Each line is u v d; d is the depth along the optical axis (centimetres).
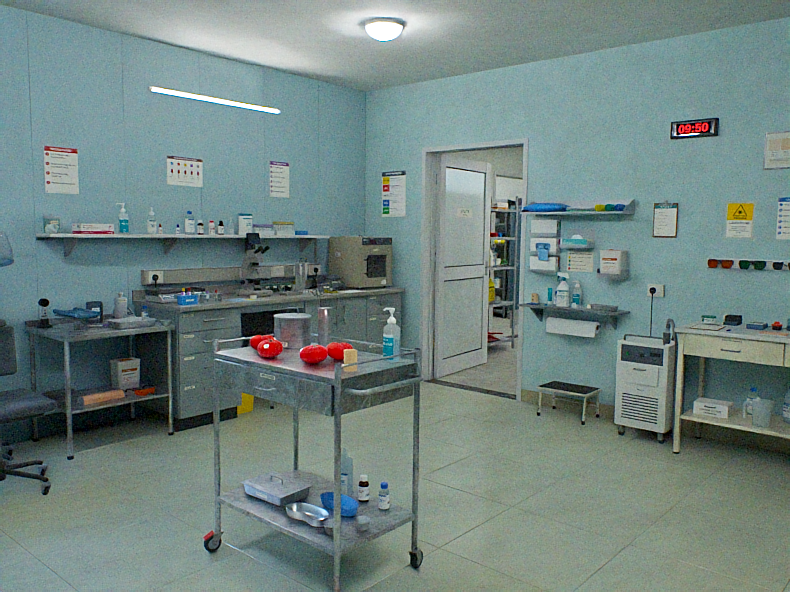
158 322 456.8
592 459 412.9
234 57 524.8
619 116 485.7
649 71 469.9
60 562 278.7
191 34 464.5
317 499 285.7
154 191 490.7
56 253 442.3
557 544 299.7
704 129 445.5
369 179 650.1
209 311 463.8
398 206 628.1
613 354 499.9
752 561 286.7
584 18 419.8
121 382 453.8
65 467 388.7
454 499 348.4
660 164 468.9
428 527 315.0
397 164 625.7
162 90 486.2
